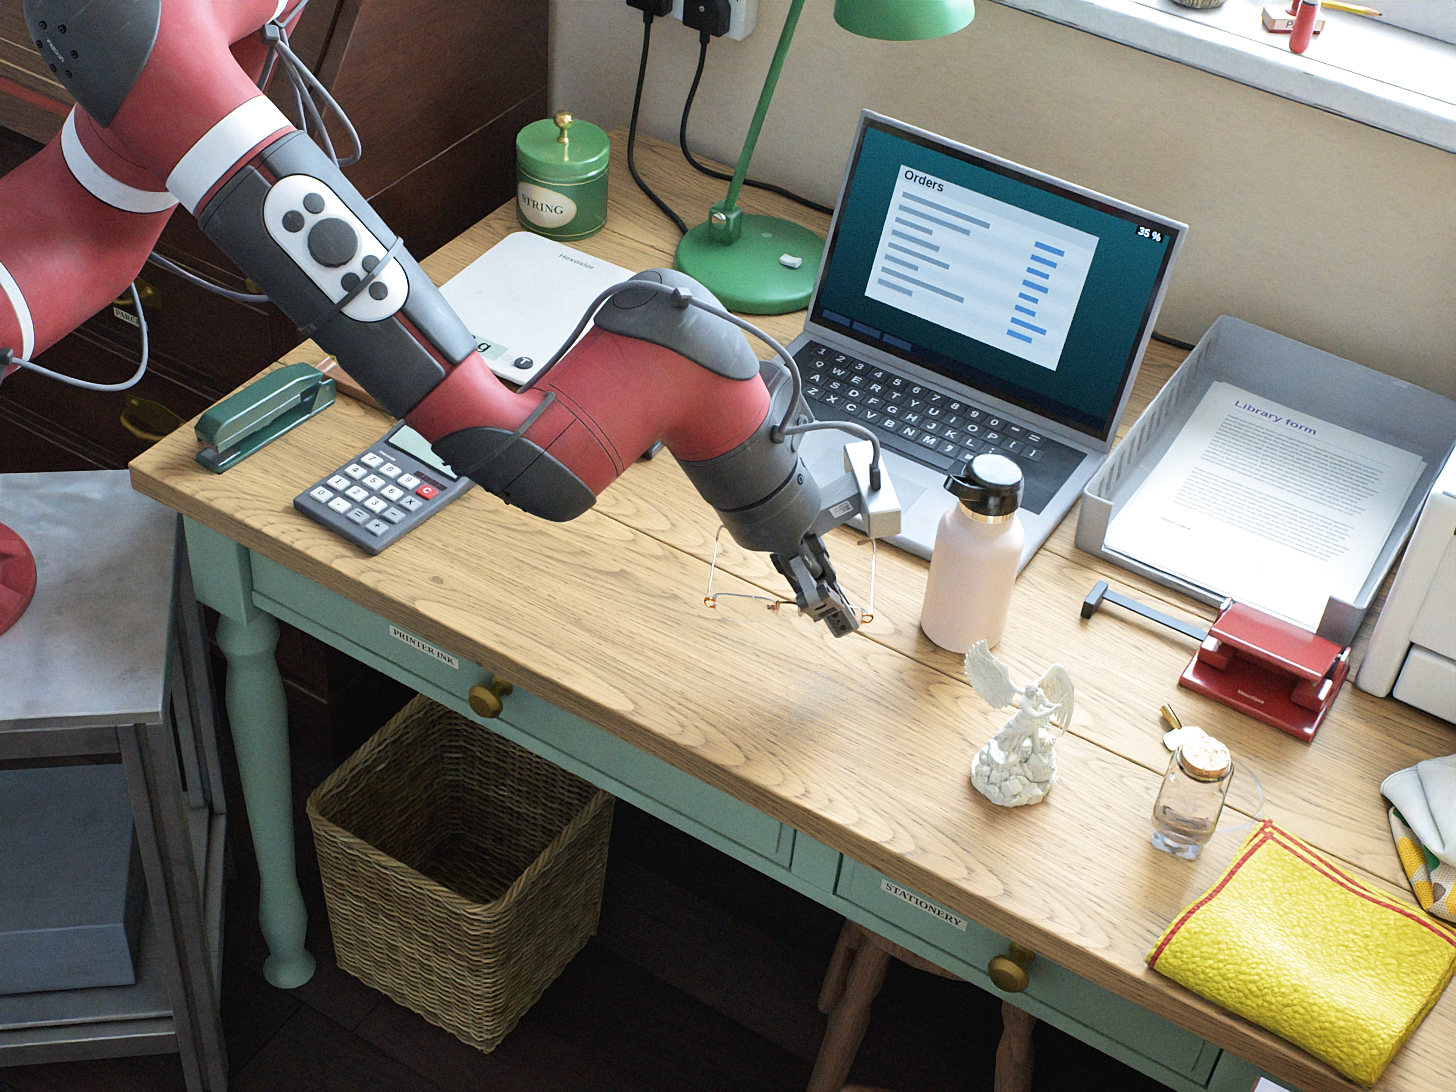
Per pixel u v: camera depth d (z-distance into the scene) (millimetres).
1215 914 1391
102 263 1592
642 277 1323
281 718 1931
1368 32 1826
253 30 1334
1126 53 1871
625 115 2243
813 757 1507
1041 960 1479
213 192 1236
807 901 2352
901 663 1593
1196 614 1669
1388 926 1405
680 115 2201
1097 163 1953
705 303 1297
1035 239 1773
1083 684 1592
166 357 2167
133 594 1780
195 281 1658
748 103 2141
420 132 2063
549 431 1277
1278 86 1776
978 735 1539
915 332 1855
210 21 1255
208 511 1679
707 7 2030
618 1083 2141
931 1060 2196
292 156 1241
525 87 2205
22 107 2046
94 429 2319
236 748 1953
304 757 2460
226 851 2189
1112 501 1768
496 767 2238
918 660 1599
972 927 1500
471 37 2074
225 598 1795
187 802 2198
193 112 1223
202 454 1711
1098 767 1523
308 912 2281
